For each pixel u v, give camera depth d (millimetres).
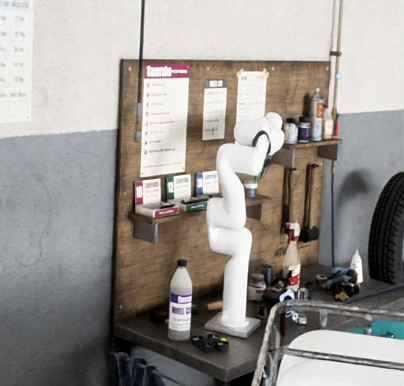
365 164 5109
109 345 3691
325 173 4797
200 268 4037
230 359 3378
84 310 3559
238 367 3336
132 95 3578
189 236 3951
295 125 4307
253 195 4109
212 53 3969
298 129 4385
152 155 3707
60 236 3417
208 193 3988
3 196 3189
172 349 3456
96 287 3595
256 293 4055
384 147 5254
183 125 3832
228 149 3503
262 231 4368
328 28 4653
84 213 3497
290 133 4305
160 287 3845
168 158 3785
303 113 4517
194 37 3865
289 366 2566
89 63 3424
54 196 3370
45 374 3442
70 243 3460
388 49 5153
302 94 4490
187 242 3946
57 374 3489
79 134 3428
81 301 3541
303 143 4354
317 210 4724
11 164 3199
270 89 4279
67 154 3394
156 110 3694
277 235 4470
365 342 2684
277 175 4408
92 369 3633
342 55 4786
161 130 3731
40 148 3291
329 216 4880
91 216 3527
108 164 3564
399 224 4612
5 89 3138
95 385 3657
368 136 5098
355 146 5001
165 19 3715
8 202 3209
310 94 4544
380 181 5266
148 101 3651
